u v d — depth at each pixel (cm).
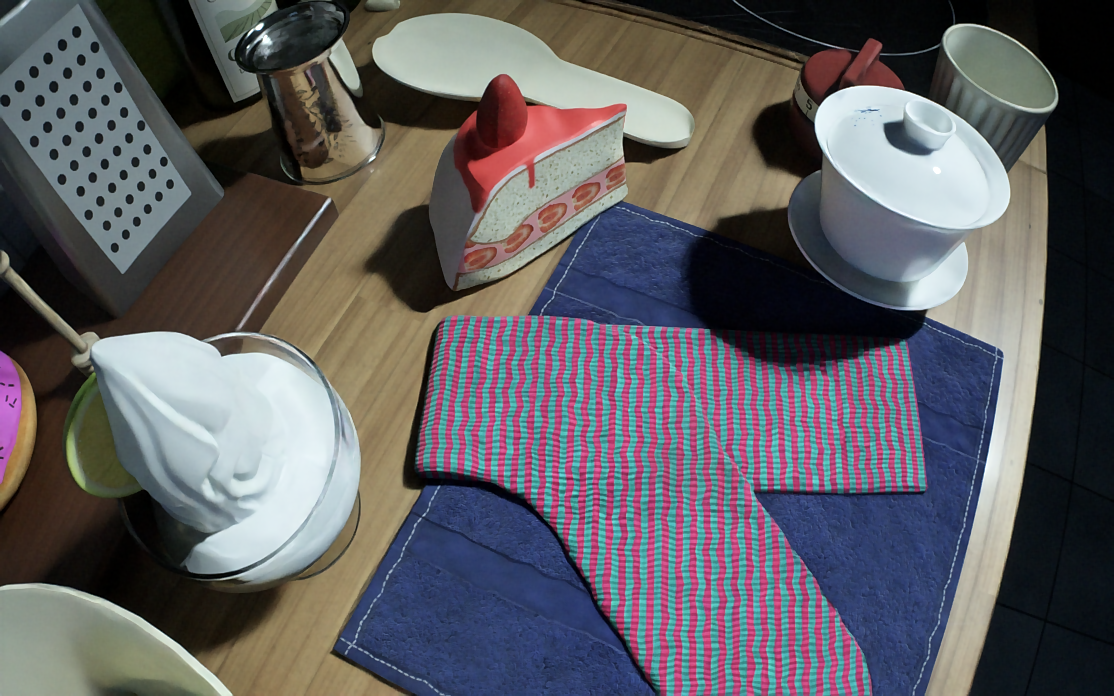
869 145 29.2
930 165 28.2
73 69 25.5
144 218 33.6
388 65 43.1
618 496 30.5
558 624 28.5
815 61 38.3
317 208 37.5
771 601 28.2
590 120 33.1
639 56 45.2
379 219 39.2
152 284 35.7
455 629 28.5
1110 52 192.4
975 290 36.0
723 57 45.1
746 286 35.9
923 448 31.5
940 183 28.0
